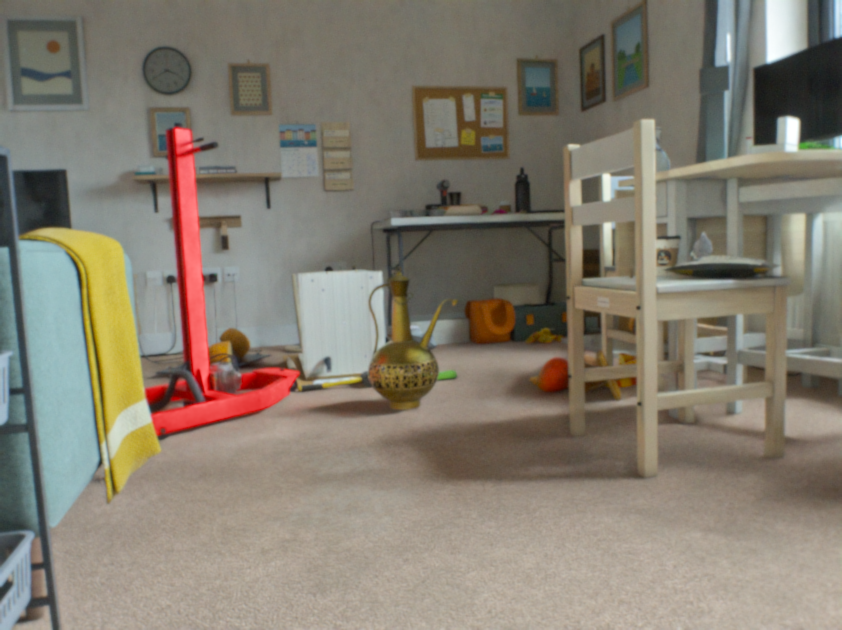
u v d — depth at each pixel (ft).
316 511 4.703
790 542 3.875
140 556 4.089
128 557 4.080
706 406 7.082
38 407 3.186
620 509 4.493
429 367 7.987
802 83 7.263
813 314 7.556
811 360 6.018
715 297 5.069
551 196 14.438
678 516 4.330
